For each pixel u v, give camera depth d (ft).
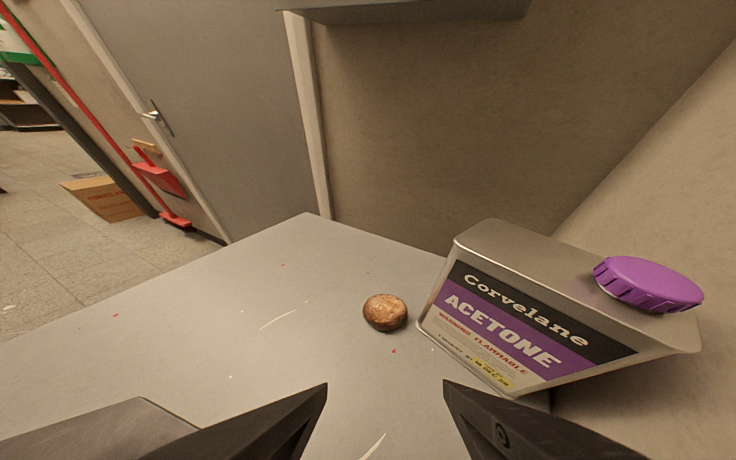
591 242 0.907
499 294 0.449
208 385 0.605
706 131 0.629
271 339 0.728
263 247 1.139
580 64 0.901
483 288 0.471
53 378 0.592
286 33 1.353
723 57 0.726
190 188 3.523
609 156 1.043
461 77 1.102
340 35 1.223
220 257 1.049
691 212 0.540
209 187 3.294
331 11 0.998
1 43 2.725
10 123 11.502
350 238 1.270
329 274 1.007
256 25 1.404
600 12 0.801
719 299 0.395
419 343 0.755
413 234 1.977
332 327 0.782
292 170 2.170
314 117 1.596
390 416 0.577
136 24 1.856
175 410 0.554
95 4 1.921
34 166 8.002
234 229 3.967
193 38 1.687
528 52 0.945
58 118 3.863
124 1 1.756
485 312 0.505
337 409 0.581
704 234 0.481
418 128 1.358
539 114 1.059
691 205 0.550
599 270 0.371
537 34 0.901
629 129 0.957
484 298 0.484
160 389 0.589
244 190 2.869
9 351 0.639
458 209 1.601
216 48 1.652
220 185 3.087
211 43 1.643
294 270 1.012
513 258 0.429
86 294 3.608
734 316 0.364
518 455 0.180
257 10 1.342
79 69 2.759
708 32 0.732
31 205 5.767
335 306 0.860
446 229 1.770
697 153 0.619
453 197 1.556
